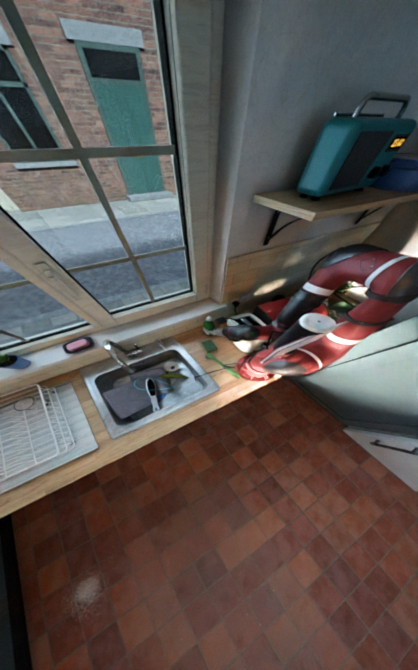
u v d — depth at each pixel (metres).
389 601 0.998
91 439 0.745
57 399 0.820
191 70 0.311
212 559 1.080
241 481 1.309
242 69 0.315
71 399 0.845
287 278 1.088
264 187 0.507
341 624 0.951
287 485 1.300
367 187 0.566
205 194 0.504
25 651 0.879
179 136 0.392
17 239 0.413
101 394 0.874
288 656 0.892
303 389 1.581
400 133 0.402
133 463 1.364
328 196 0.498
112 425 0.781
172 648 0.900
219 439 1.474
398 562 1.086
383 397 0.963
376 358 0.839
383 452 1.257
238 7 0.274
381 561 1.087
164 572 1.047
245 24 0.280
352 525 1.180
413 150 0.625
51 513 1.190
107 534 1.136
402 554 1.106
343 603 0.992
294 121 0.398
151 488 1.277
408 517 1.208
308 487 1.295
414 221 0.884
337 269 0.476
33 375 0.830
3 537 1.084
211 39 0.303
